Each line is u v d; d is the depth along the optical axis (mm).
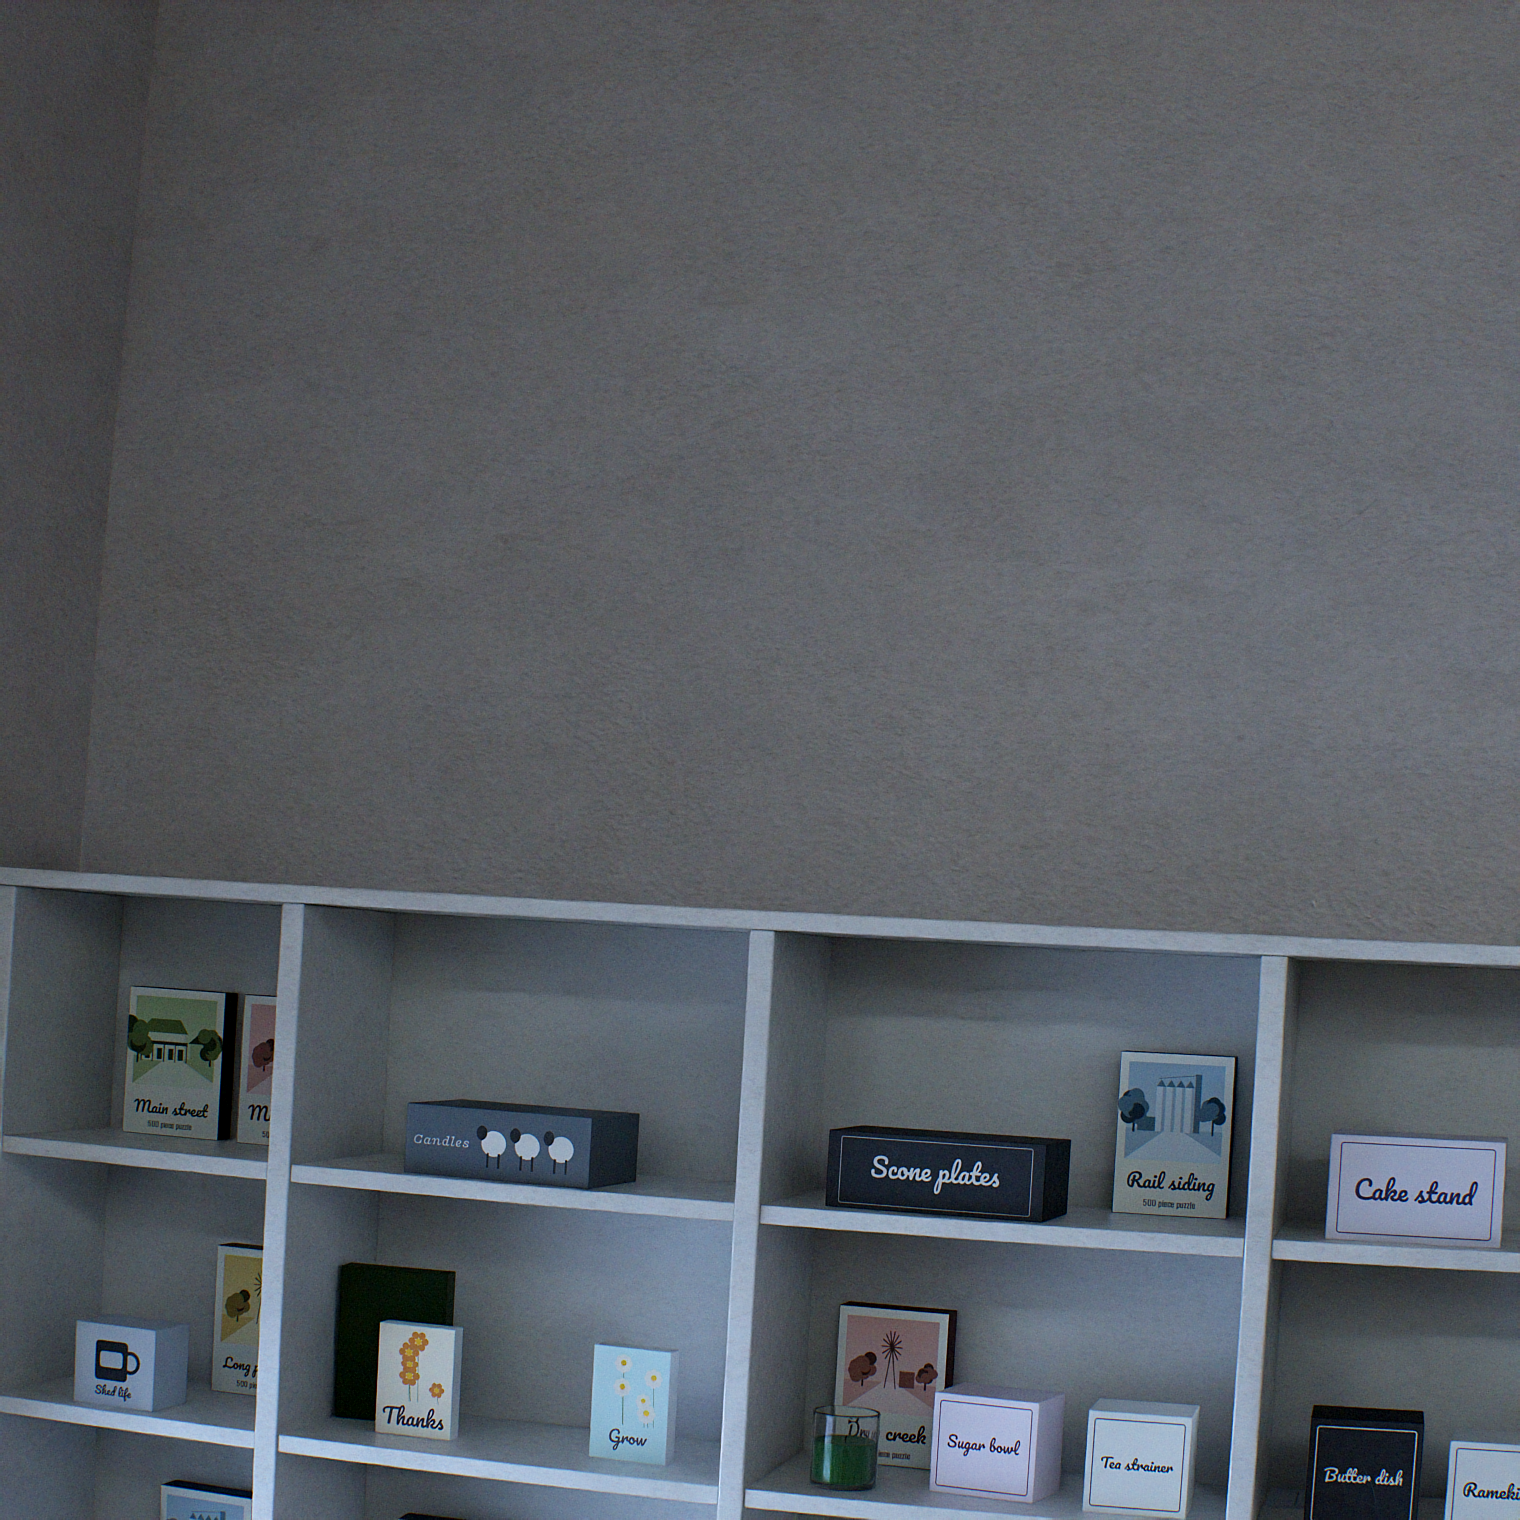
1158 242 3482
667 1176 3515
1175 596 3439
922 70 3576
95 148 3701
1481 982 3295
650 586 3602
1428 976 3311
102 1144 3389
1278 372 3432
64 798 3714
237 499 3755
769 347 3592
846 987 3481
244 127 3805
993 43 3556
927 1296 3422
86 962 3626
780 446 3577
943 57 3571
